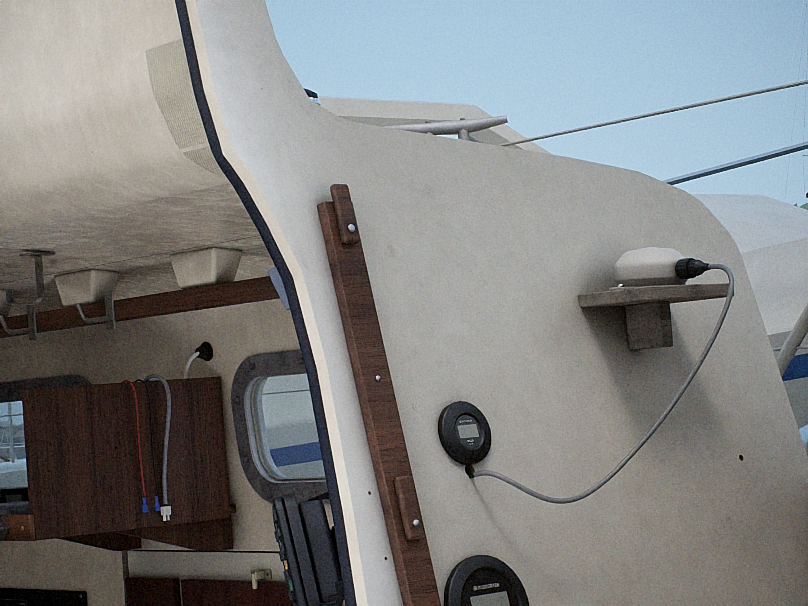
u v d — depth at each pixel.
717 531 2.458
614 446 2.391
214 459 3.460
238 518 3.501
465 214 2.352
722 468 2.498
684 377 2.505
